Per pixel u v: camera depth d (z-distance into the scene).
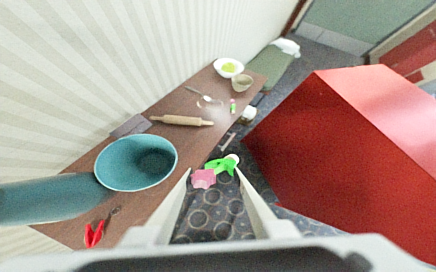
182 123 0.493
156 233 0.060
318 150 0.550
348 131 0.424
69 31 0.238
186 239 0.938
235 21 0.701
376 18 2.283
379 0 2.110
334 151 0.490
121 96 0.407
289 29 2.642
